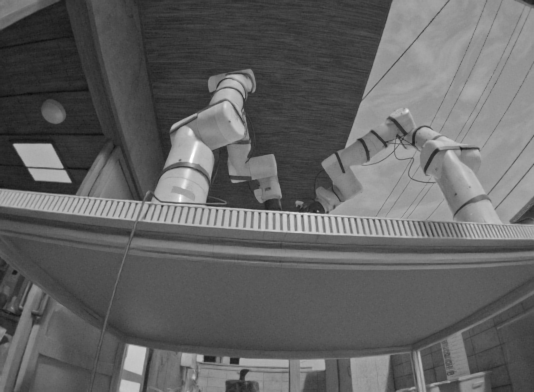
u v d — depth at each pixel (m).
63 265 0.689
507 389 1.717
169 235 0.496
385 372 3.786
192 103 2.069
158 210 0.478
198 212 0.483
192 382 4.754
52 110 1.916
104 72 1.238
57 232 0.467
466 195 0.688
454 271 0.655
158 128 2.218
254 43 1.707
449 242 0.497
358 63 1.781
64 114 2.020
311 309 0.850
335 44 1.688
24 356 0.774
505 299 0.874
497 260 0.520
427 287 0.733
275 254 0.487
